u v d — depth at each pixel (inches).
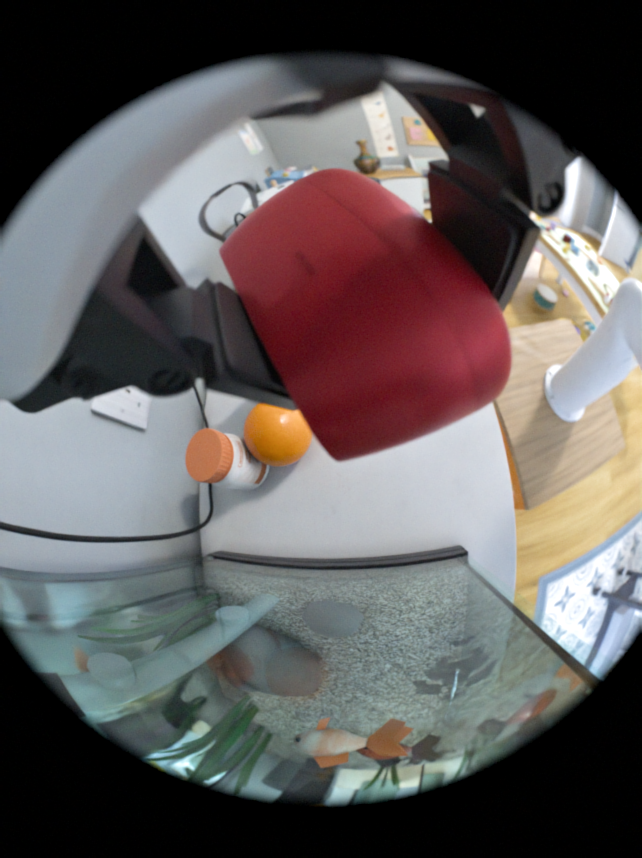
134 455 9.05
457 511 8.21
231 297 2.01
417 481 9.11
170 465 11.31
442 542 8.03
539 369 12.85
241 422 12.62
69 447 5.58
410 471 9.31
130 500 8.28
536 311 36.35
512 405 13.10
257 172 27.03
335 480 10.17
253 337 2.14
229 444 8.65
